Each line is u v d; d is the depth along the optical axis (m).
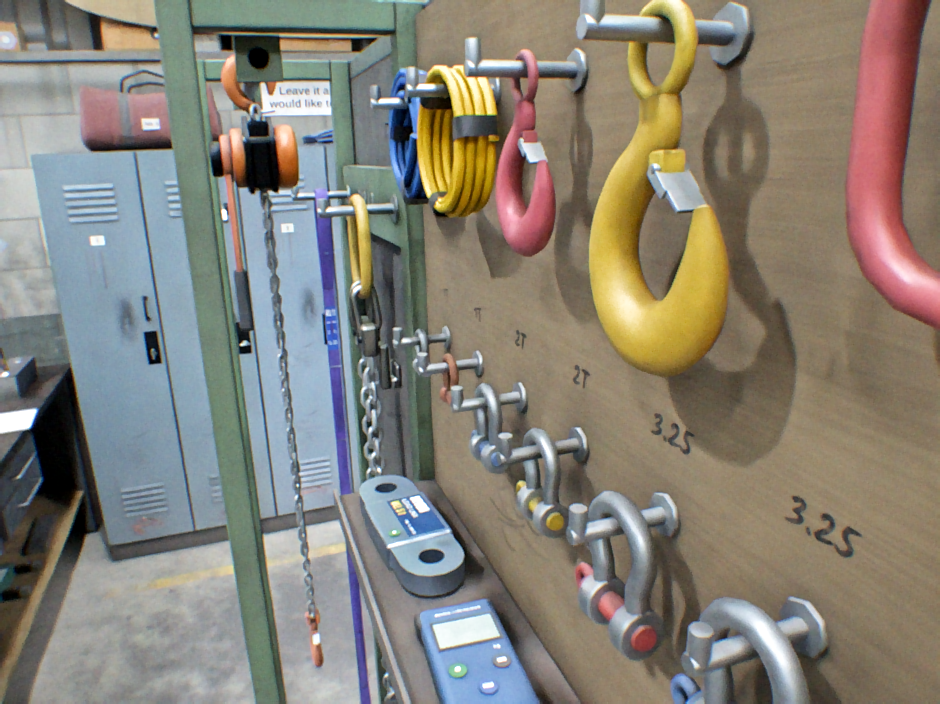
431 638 0.677
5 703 2.271
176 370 2.939
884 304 0.282
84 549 3.207
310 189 2.928
